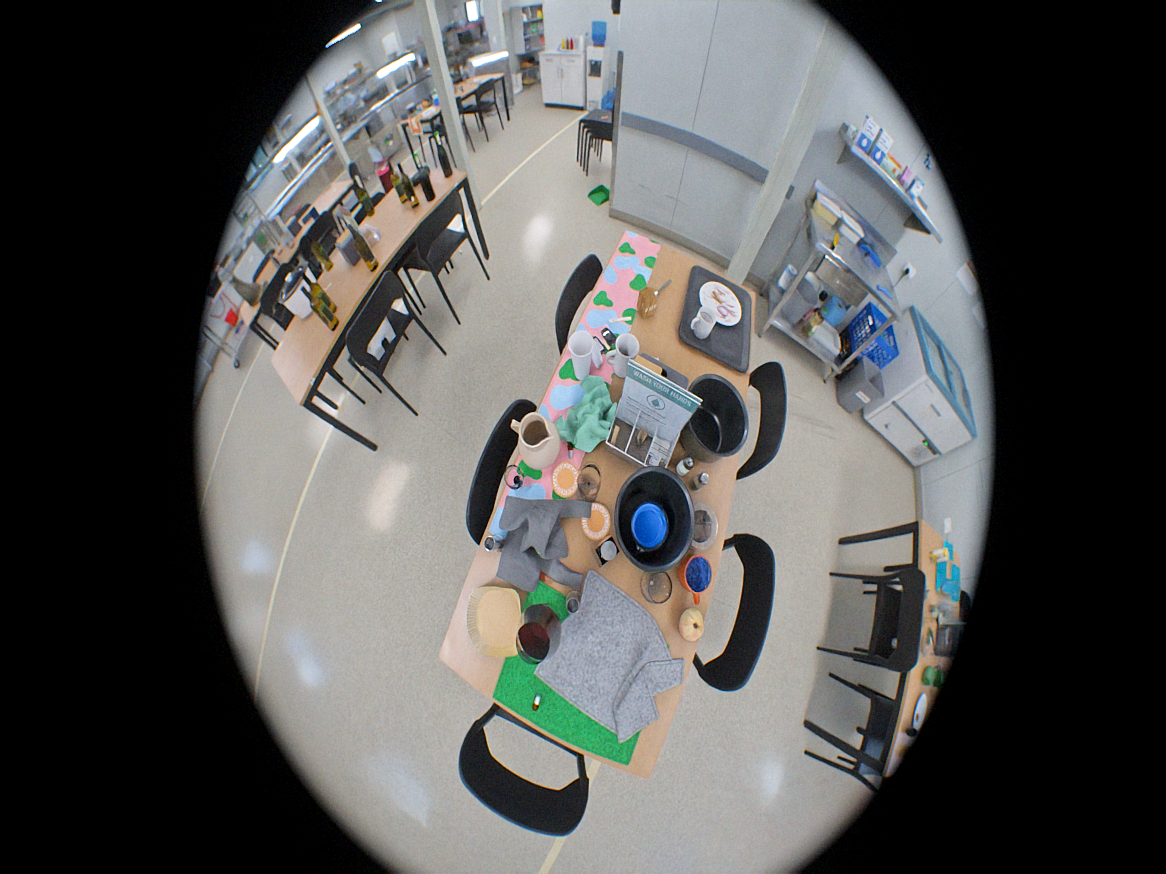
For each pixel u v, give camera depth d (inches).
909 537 56.52
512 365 72.66
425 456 63.72
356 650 45.97
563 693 25.59
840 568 55.43
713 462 35.07
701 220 79.79
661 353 40.36
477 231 76.58
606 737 24.02
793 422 69.54
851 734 38.47
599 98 132.81
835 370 68.93
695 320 38.72
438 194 56.92
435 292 82.26
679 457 35.21
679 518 30.51
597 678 26.28
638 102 58.35
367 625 48.64
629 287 44.60
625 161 75.42
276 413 66.17
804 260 68.40
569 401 37.36
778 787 37.06
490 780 21.81
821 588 54.10
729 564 57.22
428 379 71.01
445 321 77.87
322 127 131.22
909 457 62.41
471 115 150.03
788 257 71.38
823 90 25.77
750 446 66.79
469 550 57.05
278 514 54.22
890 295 43.54
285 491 57.04
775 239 69.85
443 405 68.45
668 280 45.50
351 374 71.62
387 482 60.94
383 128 114.20
